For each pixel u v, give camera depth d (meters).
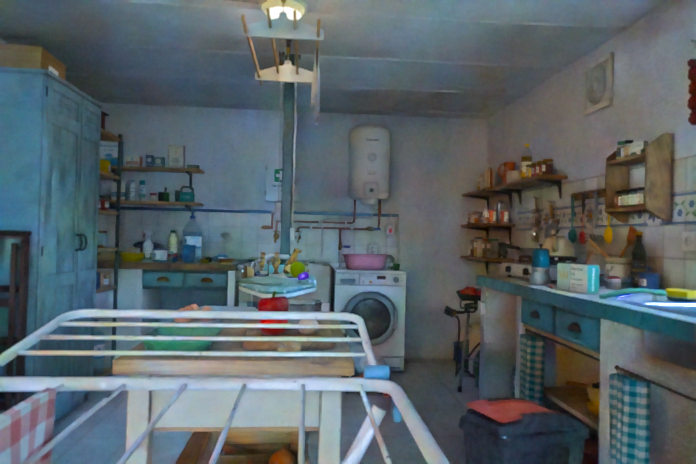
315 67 2.847
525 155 4.516
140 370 1.183
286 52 3.403
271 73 3.392
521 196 4.545
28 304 3.039
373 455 2.952
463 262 5.444
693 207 2.539
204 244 5.249
